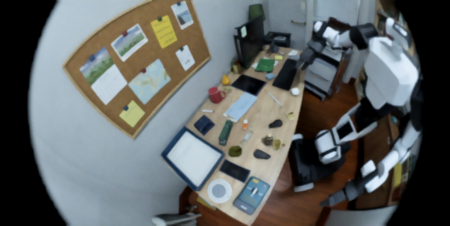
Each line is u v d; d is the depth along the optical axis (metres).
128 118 0.444
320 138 0.618
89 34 0.183
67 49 0.112
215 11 0.702
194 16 0.573
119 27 0.282
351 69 1.266
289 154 1.155
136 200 0.484
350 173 0.719
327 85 1.210
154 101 0.555
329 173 0.745
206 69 0.841
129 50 0.364
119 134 0.422
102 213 0.197
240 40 0.696
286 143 0.562
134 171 0.515
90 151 0.277
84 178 0.208
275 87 0.833
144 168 0.579
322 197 0.721
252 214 0.380
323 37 0.382
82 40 0.164
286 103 0.721
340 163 0.750
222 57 0.953
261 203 0.406
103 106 0.325
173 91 0.638
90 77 0.245
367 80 0.256
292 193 0.877
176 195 0.913
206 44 0.734
